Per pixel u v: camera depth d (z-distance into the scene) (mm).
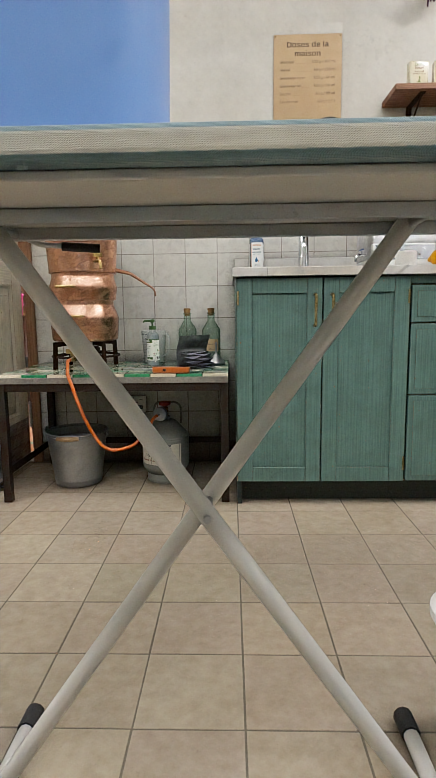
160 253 2403
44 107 472
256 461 1922
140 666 1063
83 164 428
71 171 438
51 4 460
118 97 501
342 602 1288
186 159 422
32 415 2525
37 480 2266
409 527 1726
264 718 923
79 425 2348
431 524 1748
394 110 2288
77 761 838
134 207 545
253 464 1924
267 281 1823
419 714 927
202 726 907
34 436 2525
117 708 951
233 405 2494
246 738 881
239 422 1896
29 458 2215
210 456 2533
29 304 2436
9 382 1937
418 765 799
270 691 988
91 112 487
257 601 1296
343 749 855
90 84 483
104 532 1719
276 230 664
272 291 1827
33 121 472
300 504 1944
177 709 946
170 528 1744
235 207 542
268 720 918
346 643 1128
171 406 2503
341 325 645
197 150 416
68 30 468
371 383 1869
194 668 1055
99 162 425
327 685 643
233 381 2477
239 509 1903
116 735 889
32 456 2248
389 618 1218
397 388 1862
